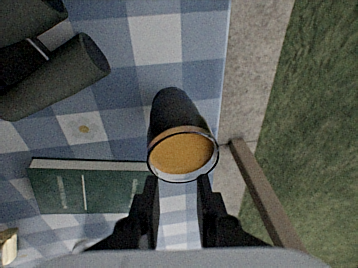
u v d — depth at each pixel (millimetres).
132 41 268
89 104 314
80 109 317
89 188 390
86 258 70
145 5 246
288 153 1693
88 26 250
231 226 103
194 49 286
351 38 1162
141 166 395
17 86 247
